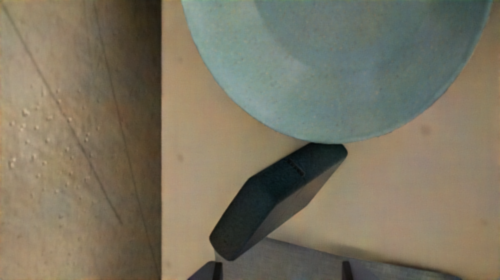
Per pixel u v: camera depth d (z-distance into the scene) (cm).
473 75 18.9
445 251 21.4
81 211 37.7
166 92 27.3
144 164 41.6
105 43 35.5
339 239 24.0
